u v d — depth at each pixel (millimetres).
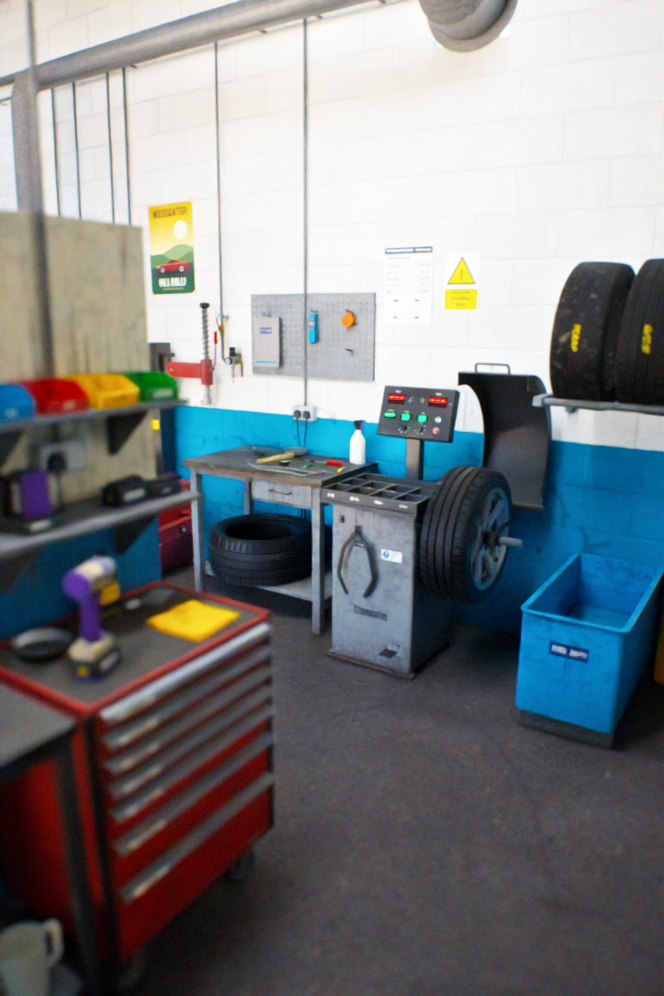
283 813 2573
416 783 2747
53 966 1684
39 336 1882
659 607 3574
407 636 3507
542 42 3327
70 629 1985
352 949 1997
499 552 3594
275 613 4334
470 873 2286
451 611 4231
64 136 5192
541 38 3325
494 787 2721
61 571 2046
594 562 3655
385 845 2414
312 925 2081
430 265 3865
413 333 4006
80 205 5158
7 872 1954
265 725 2162
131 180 4916
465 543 3144
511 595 4003
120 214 5037
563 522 3759
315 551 3926
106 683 1695
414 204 3847
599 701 2883
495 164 3571
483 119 3555
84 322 1996
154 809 1793
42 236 1816
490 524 3453
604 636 2819
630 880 2244
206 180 4567
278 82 4141
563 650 2924
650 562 3555
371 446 4301
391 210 3926
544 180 3460
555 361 2984
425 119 3716
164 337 5038
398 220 3919
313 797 2662
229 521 4577
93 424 2072
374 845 2414
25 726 1455
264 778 2168
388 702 3336
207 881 2021
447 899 2180
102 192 5091
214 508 5106
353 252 4105
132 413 2056
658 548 3521
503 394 3639
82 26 4885
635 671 3180
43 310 1881
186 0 4371
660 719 3179
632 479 3524
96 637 1718
